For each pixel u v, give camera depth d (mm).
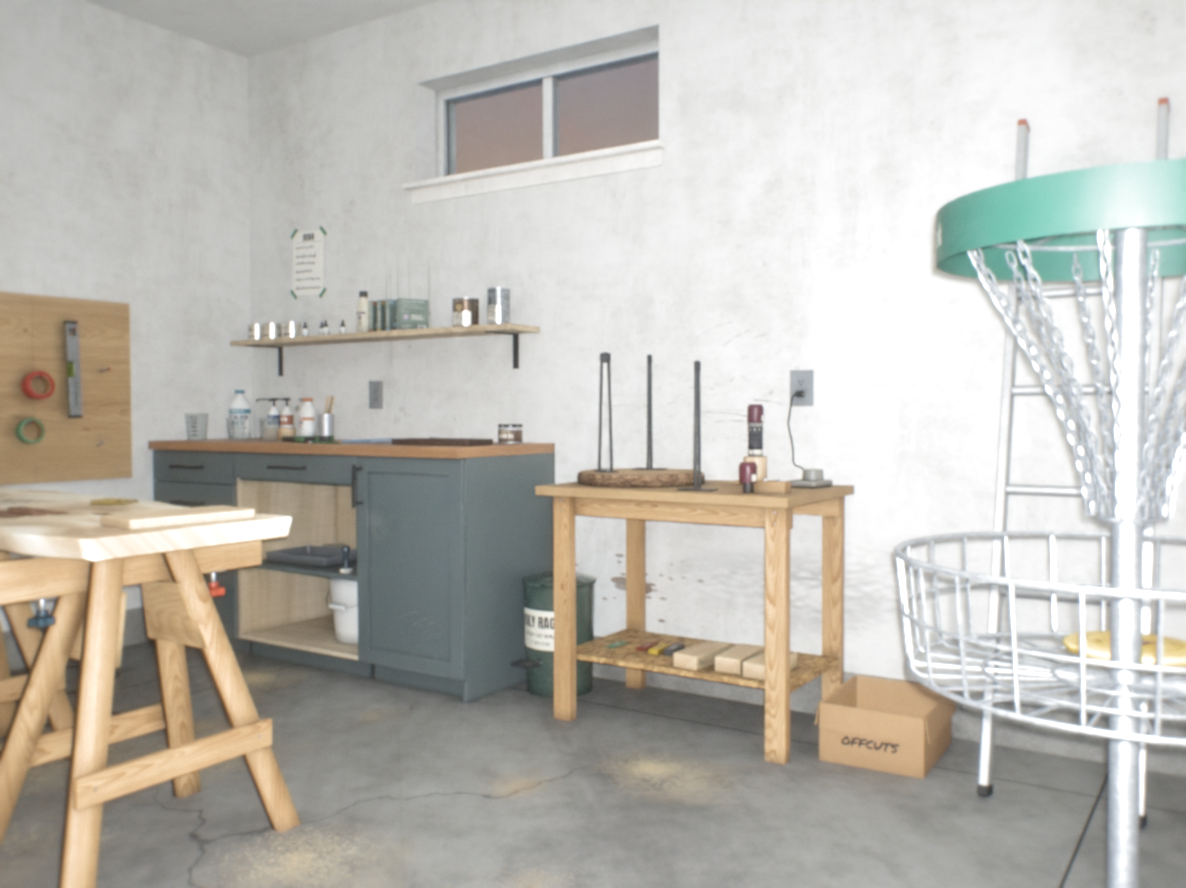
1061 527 2991
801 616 3446
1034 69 2998
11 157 4020
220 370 4840
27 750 2294
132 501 2719
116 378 4370
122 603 2268
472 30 4167
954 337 3145
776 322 3467
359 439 4192
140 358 4494
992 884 2192
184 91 4659
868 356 3295
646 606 3782
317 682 3845
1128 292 1492
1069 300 2963
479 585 3615
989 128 3072
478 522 3606
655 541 3753
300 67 4740
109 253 4367
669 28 3664
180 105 4642
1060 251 1777
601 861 2310
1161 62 2819
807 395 3408
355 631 4040
